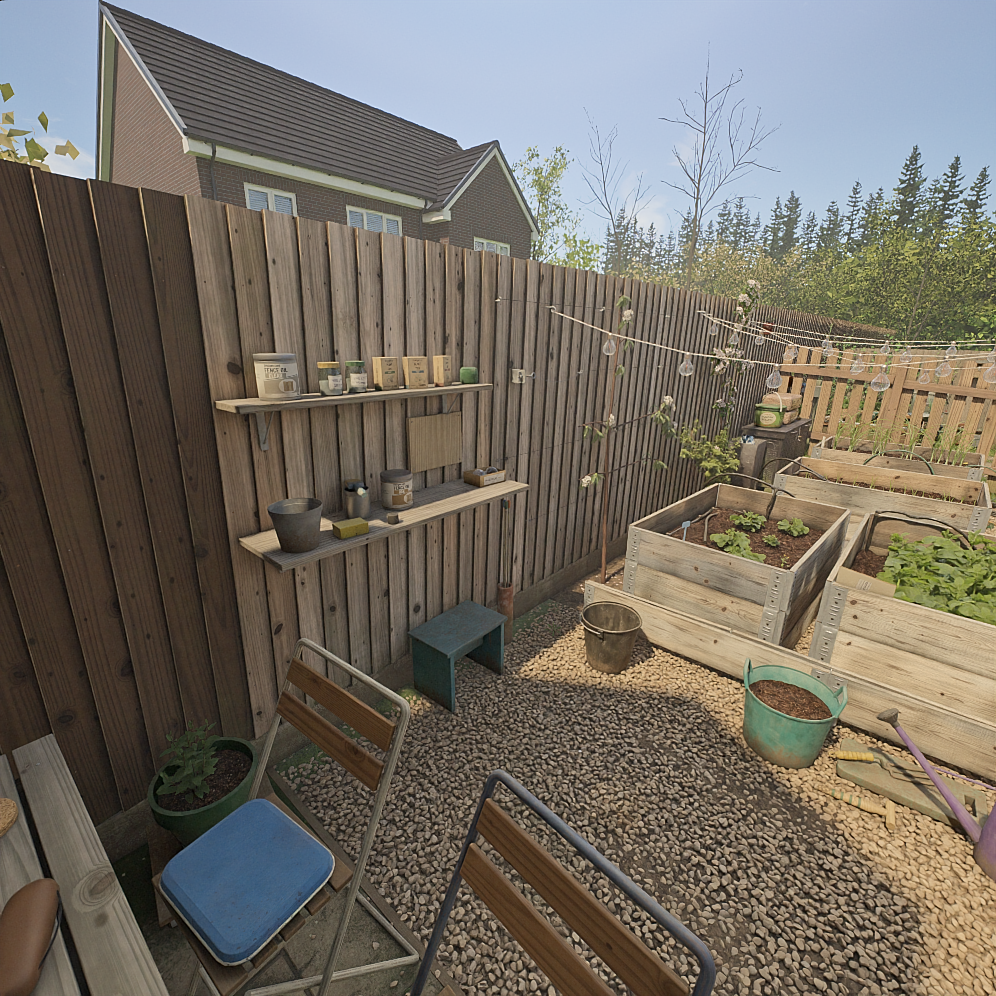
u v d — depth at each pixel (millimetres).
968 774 1816
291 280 1512
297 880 959
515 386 2387
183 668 1516
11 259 1064
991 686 1770
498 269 2130
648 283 3112
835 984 1217
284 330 1523
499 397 2319
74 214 1124
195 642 1533
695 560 2413
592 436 3010
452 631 2145
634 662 2439
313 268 1549
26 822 813
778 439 4869
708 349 4079
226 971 852
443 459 2102
